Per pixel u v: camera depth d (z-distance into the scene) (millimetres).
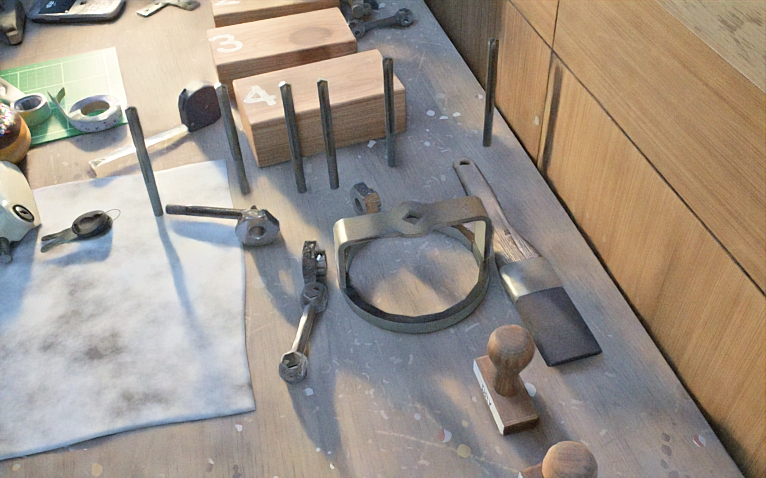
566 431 496
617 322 563
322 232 648
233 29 833
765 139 393
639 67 500
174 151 743
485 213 568
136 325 576
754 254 422
